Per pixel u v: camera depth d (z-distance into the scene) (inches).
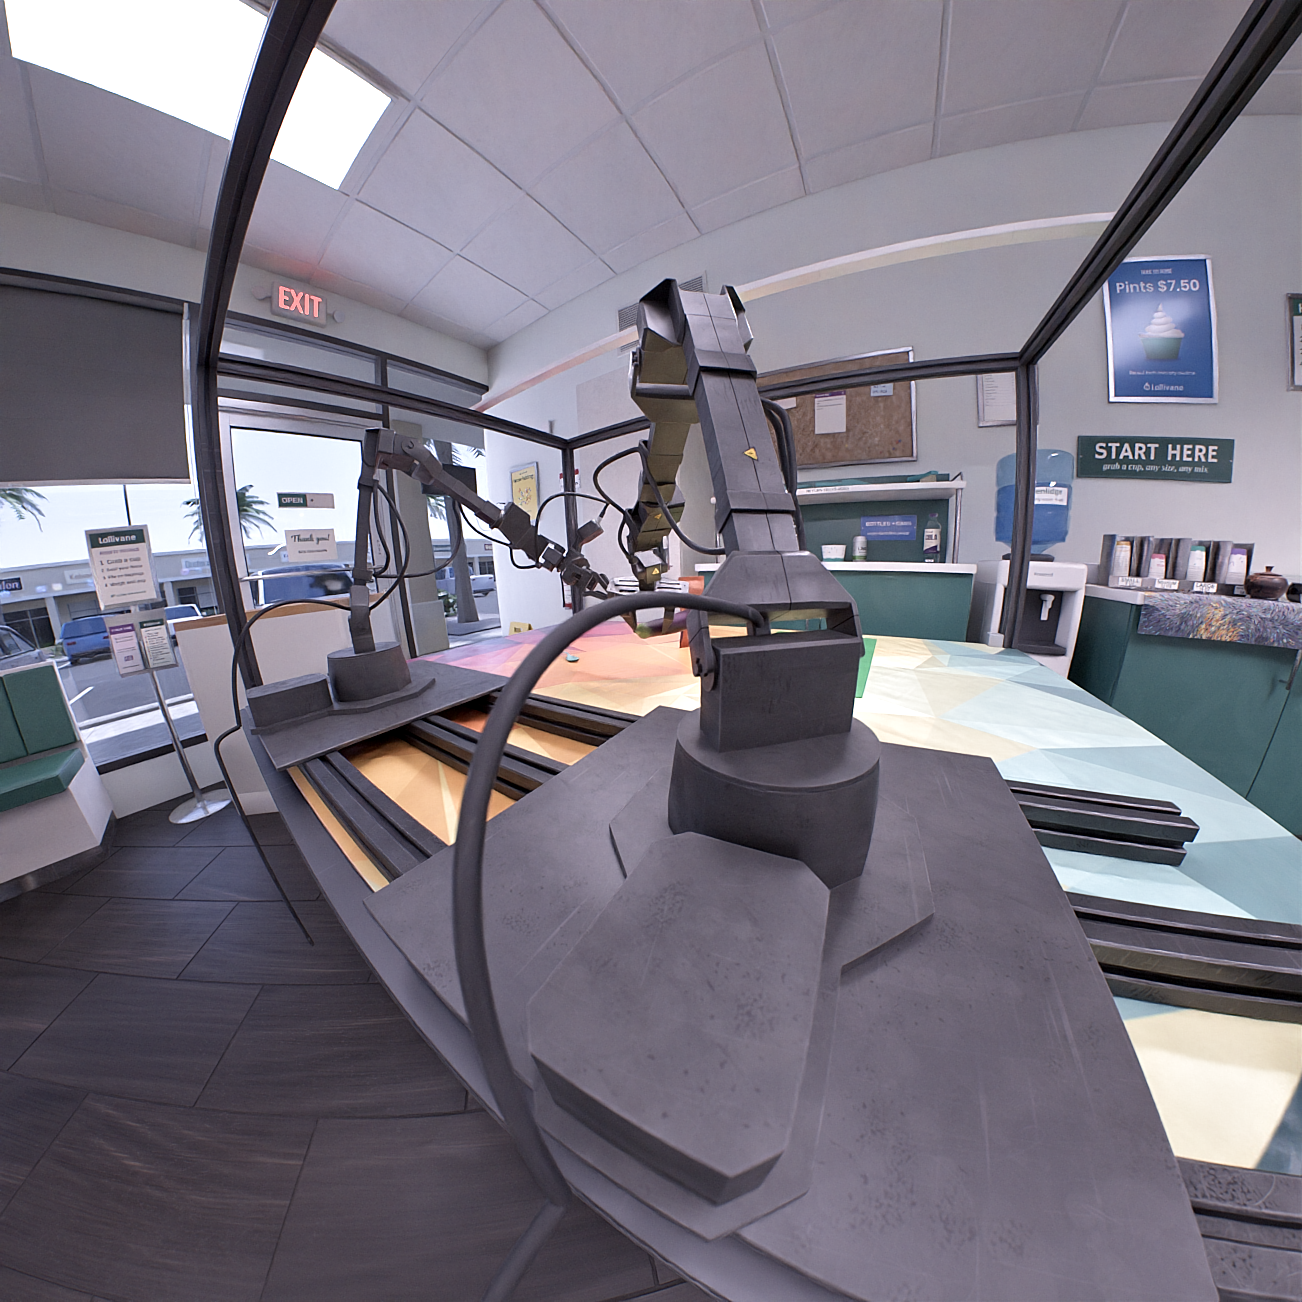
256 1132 14.30
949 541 57.54
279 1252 8.58
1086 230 11.75
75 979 19.01
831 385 36.43
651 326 9.88
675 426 14.64
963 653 32.18
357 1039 22.76
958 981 4.76
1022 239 14.03
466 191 48.18
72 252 26.01
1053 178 30.12
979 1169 2.32
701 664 7.86
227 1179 11.06
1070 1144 2.15
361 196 43.84
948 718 18.84
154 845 40.67
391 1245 10.58
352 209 45.91
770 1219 2.40
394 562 93.48
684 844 6.57
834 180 46.71
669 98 34.47
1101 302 33.48
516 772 13.75
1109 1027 3.18
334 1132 15.84
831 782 6.32
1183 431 32.10
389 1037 23.45
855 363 57.40
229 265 12.79
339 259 56.59
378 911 7.02
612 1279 10.28
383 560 91.97
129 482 43.32
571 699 26.08
